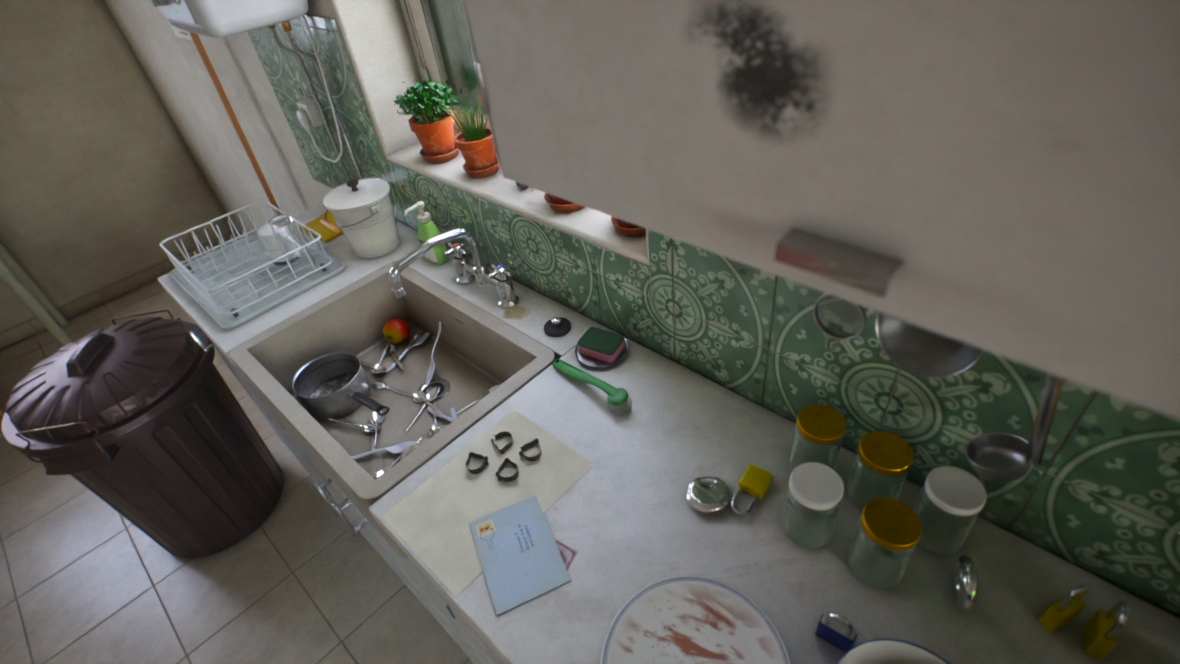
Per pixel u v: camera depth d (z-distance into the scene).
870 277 0.379
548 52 0.507
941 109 0.323
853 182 0.380
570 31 0.477
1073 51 0.273
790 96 0.378
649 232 1.032
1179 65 0.252
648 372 1.165
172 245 3.450
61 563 2.007
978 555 0.819
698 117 0.436
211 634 1.762
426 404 1.404
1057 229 0.316
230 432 1.870
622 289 1.178
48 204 2.979
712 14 0.385
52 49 2.783
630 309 1.196
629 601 0.790
